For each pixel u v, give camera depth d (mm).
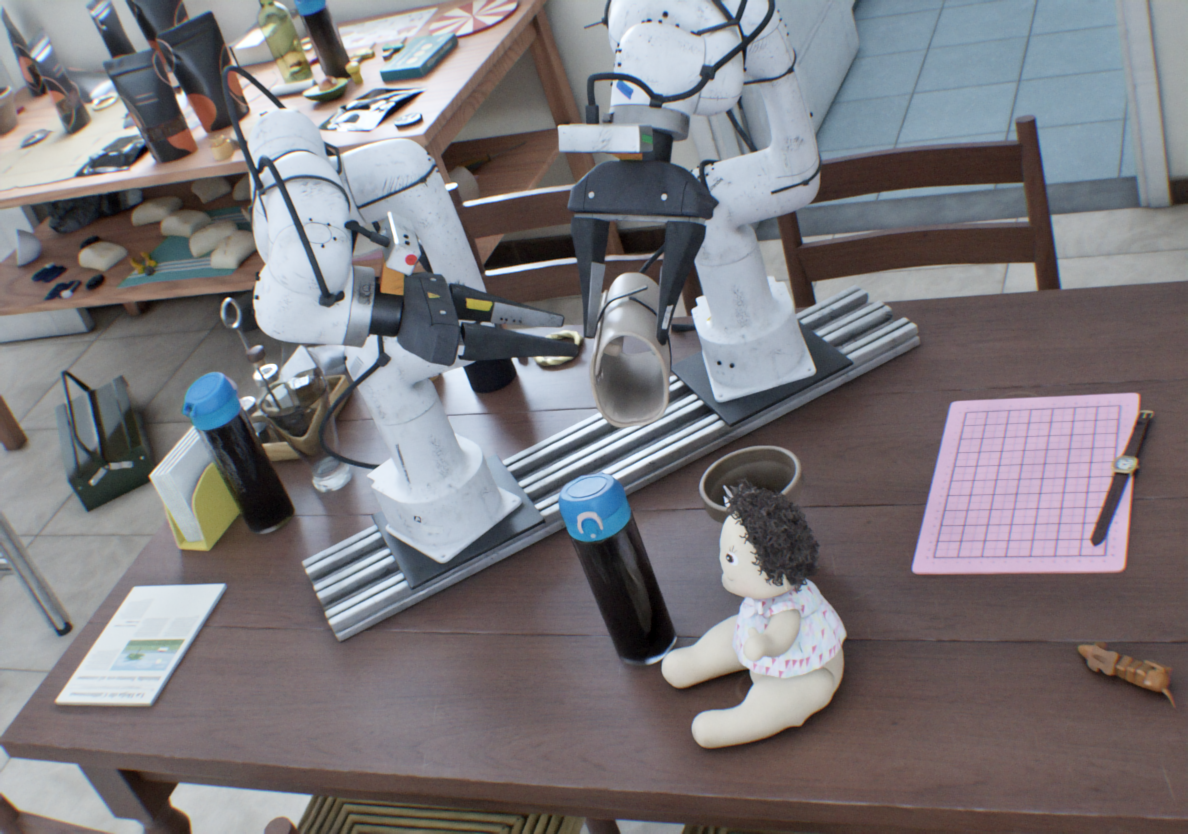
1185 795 1289
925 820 1378
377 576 1864
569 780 1524
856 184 2186
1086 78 4073
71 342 4641
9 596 3559
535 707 1625
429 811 1960
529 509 1855
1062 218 3535
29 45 3627
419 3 3752
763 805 1438
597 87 3743
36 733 1841
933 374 1896
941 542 1640
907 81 4378
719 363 1907
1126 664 1404
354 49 3619
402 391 1745
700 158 3762
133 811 1932
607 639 1679
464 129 3944
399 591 1813
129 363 4389
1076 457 1685
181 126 3330
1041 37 4363
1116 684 1413
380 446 2145
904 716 1462
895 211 3789
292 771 1666
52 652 3318
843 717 1484
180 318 4534
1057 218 3541
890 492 1738
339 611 1815
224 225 3767
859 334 1994
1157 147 3360
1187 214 3394
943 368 1900
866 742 1450
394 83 3333
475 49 3357
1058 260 3398
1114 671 1411
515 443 2049
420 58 3330
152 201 4051
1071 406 1760
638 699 1589
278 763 1671
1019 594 1547
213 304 4543
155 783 1940
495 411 2130
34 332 4712
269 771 1682
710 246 1826
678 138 1481
